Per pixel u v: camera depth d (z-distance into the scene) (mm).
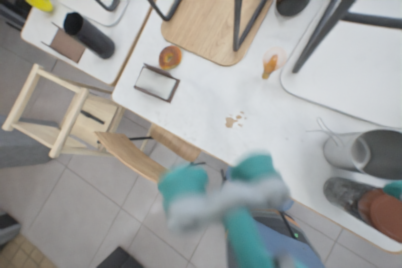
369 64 443
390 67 433
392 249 410
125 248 1354
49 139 762
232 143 513
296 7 468
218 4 556
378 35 446
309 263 453
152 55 610
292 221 950
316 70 468
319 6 495
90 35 547
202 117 543
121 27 654
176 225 67
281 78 488
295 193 461
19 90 1787
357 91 442
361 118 436
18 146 1250
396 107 422
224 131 522
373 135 397
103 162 1484
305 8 488
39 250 1536
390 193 244
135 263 1285
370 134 399
